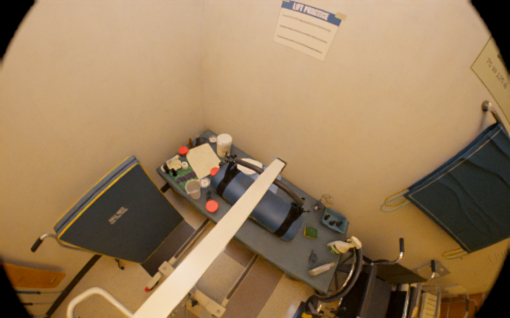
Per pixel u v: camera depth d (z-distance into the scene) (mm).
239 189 895
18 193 252
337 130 754
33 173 320
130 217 762
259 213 854
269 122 991
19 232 251
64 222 411
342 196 1026
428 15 209
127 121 730
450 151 409
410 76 391
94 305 655
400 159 615
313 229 962
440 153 451
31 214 327
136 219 813
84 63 364
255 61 752
